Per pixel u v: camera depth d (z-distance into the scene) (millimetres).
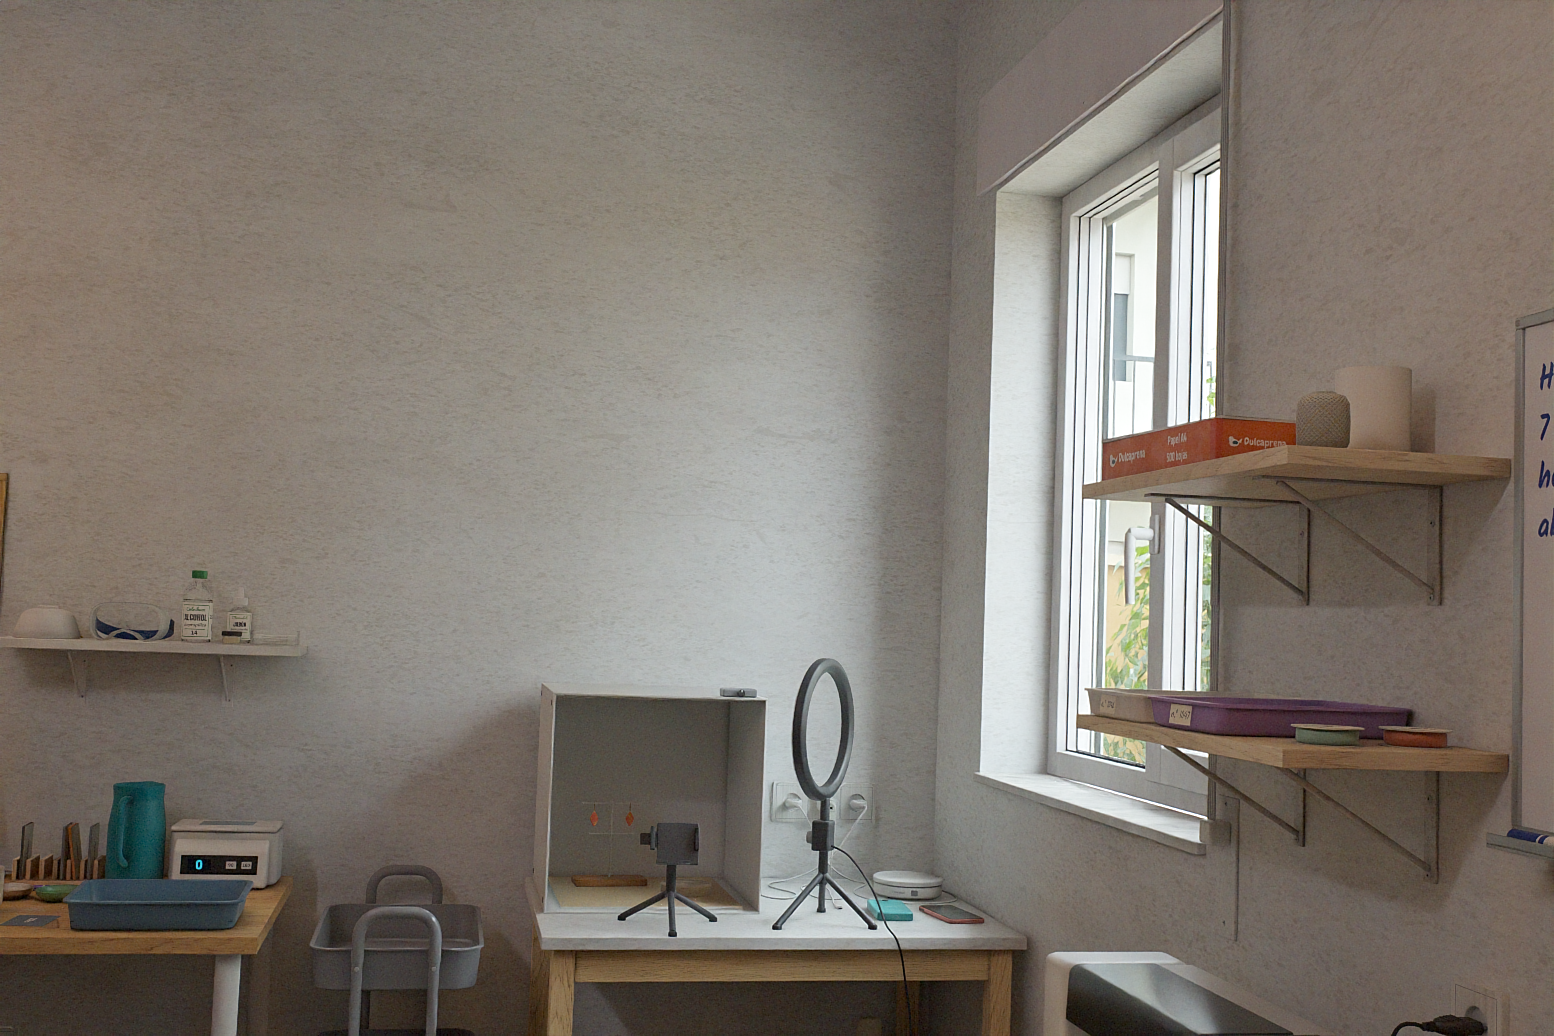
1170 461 1937
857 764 3537
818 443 3560
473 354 3430
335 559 3353
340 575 3353
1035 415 3342
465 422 3419
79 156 3302
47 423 3262
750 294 3550
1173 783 2687
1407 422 1774
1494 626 1687
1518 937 1626
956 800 3418
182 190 3336
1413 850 1808
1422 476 1699
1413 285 1861
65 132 3300
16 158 3279
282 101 3384
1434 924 1763
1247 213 2267
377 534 3372
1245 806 2190
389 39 3433
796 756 2888
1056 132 2992
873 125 3625
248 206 3359
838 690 3082
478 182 3452
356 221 3399
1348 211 2007
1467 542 1739
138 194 3320
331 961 2817
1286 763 1605
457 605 3394
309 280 3374
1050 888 2871
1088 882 2705
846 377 3581
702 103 3554
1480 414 1728
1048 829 2894
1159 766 2743
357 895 3324
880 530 3576
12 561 3235
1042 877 2911
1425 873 1775
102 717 3251
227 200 3352
